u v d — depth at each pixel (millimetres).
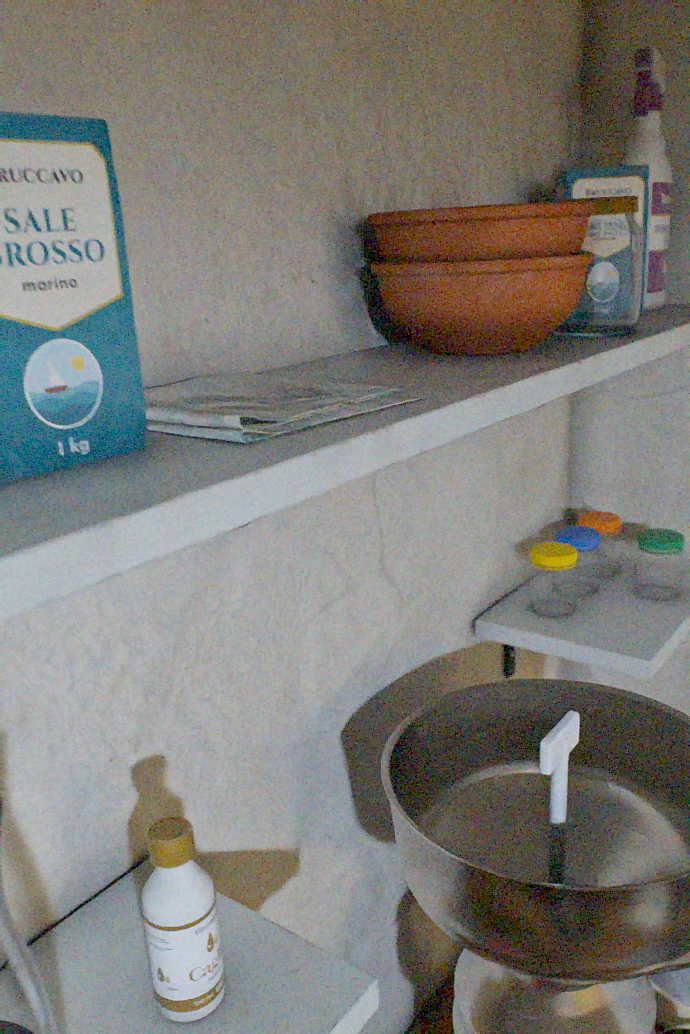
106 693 649
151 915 529
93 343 428
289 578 801
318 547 828
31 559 319
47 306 407
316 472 445
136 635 665
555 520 1280
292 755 843
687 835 790
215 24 640
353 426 495
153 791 702
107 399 439
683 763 800
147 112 603
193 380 622
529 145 1044
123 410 448
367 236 820
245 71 670
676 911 621
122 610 650
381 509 904
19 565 315
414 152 859
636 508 1257
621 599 1137
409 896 1082
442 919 679
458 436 556
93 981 584
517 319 704
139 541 358
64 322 415
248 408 540
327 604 853
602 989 753
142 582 662
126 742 672
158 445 472
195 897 529
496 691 870
